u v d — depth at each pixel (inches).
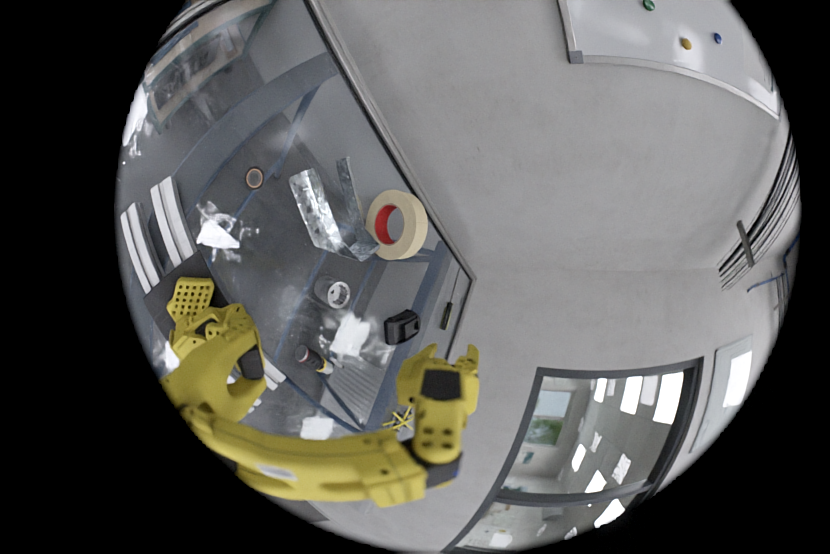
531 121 19.31
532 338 32.64
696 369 12.75
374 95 21.75
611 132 16.66
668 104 11.36
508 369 30.19
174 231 3.08
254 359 3.43
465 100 19.74
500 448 19.77
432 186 31.87
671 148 14.19
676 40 6.28
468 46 15.17
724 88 5.23
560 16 10.56
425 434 2.55
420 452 2.11
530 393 26.88
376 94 21.59
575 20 10.07
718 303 16.54
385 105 22.60
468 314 39.86
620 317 28.29
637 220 23.38
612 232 27.00
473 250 43.82
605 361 24.49
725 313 13.84
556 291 36.85
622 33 9.01
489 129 21.63
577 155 20.28
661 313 24.34
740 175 8.96
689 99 9.48
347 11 13.29
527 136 20.80
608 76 12.81
